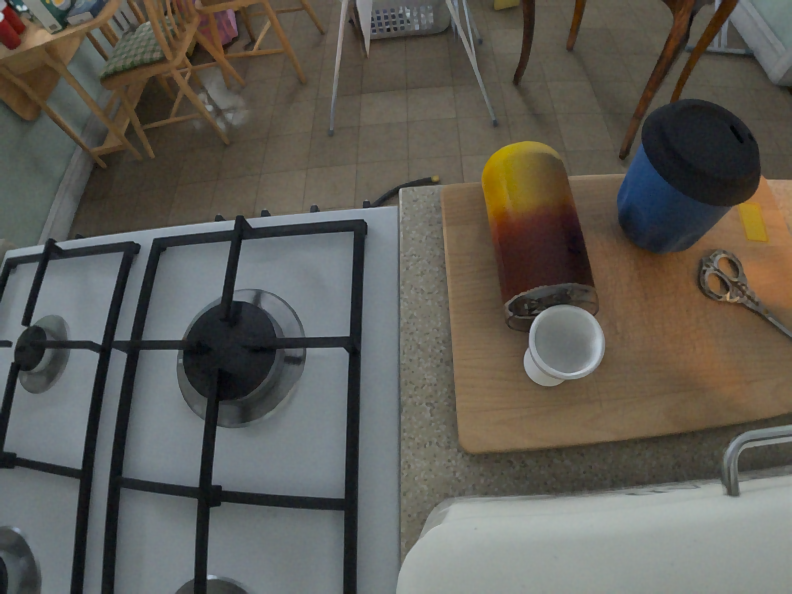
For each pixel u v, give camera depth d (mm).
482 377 335
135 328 414
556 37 1783
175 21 1437
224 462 365
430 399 355
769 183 388
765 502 143
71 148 1734
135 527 349
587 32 1780
